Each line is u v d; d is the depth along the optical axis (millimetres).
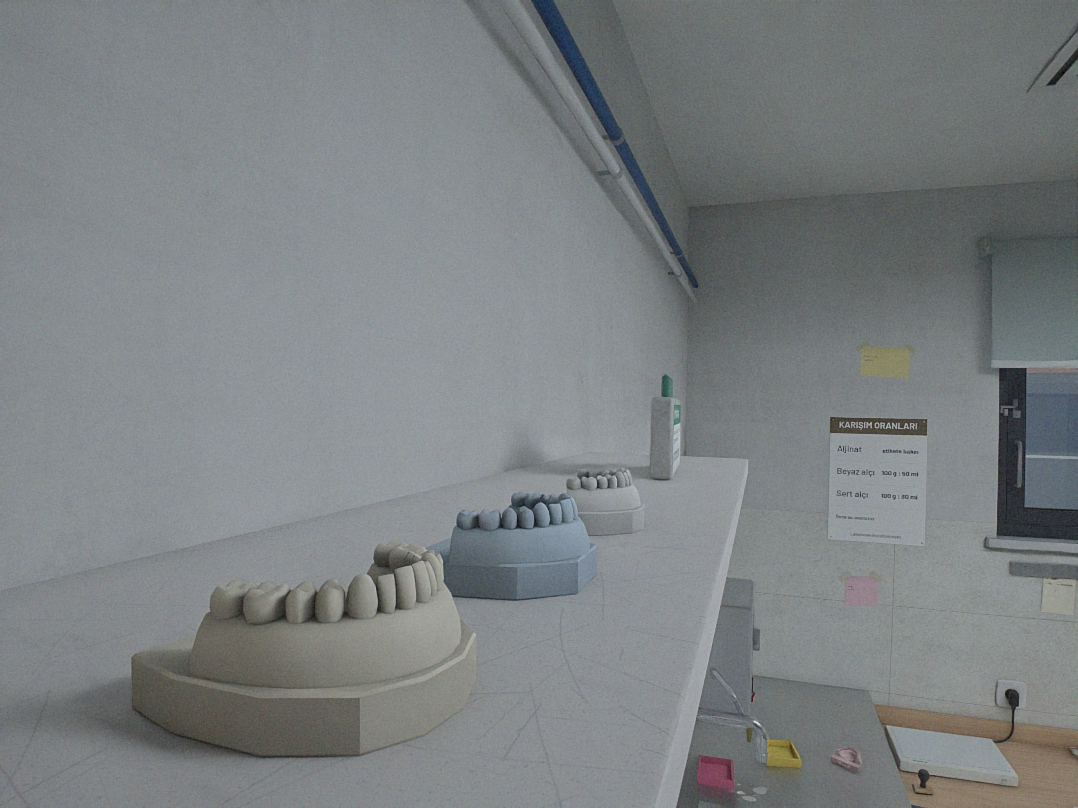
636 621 199
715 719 1205
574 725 133
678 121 1576
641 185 1200
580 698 145
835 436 2072
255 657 120
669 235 1551
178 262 284
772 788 1488
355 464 415
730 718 1195
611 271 1109
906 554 1993
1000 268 1860
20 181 219
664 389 628
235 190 315
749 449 2172
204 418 300
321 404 382
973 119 1493
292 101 352
